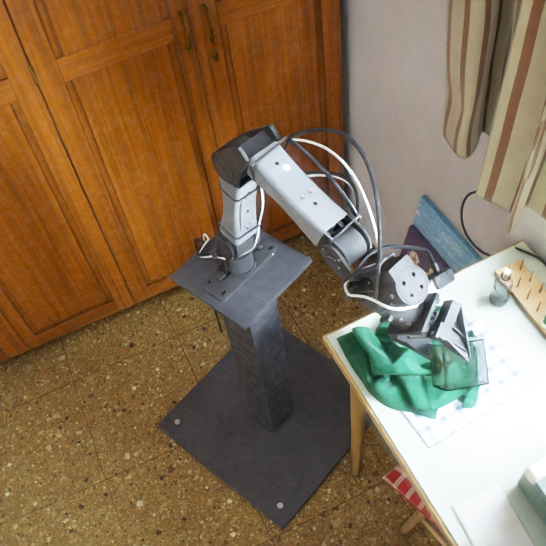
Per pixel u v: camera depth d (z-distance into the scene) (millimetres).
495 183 1120
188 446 1961
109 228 1933
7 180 1647
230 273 1396
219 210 2091
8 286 1917
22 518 1867
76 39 1453
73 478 1939
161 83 1651
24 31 1375
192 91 1710
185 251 2165
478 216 1565
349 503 1810
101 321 2310
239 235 1234
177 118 1757
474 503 1043
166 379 2133
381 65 1708
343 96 2036
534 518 1013
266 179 988
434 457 1106
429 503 1058
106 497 1891
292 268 1394
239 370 1762
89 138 1681
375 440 1924
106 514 1857
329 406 1999
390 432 1145
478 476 1073
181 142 1824
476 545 998
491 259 1363
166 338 2236
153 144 1785
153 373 2153
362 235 977
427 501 1061
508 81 941
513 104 970
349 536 1750
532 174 1011
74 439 2024
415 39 1489
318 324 2208
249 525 1800
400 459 1115
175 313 2299
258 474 1883
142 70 1597
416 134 1692
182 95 1716
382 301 941
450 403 1165
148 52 1567
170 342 2224
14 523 1858
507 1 1012
